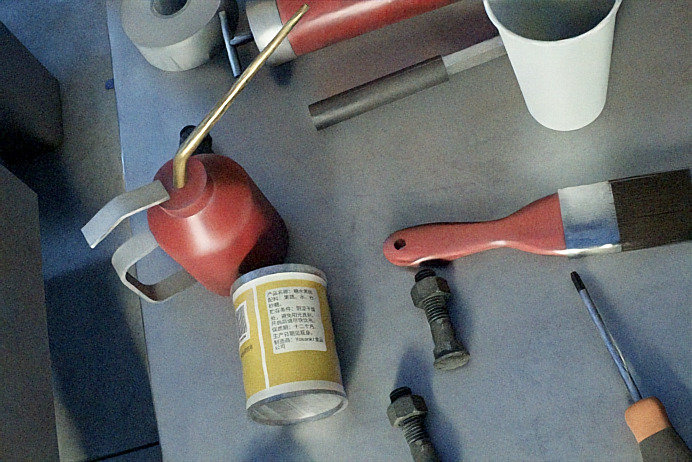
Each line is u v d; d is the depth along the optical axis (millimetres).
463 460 631
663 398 611
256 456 670
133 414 1642
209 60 822
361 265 707
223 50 823
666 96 695
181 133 777
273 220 696
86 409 1670
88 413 1665
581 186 670
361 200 729
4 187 756
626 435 608
